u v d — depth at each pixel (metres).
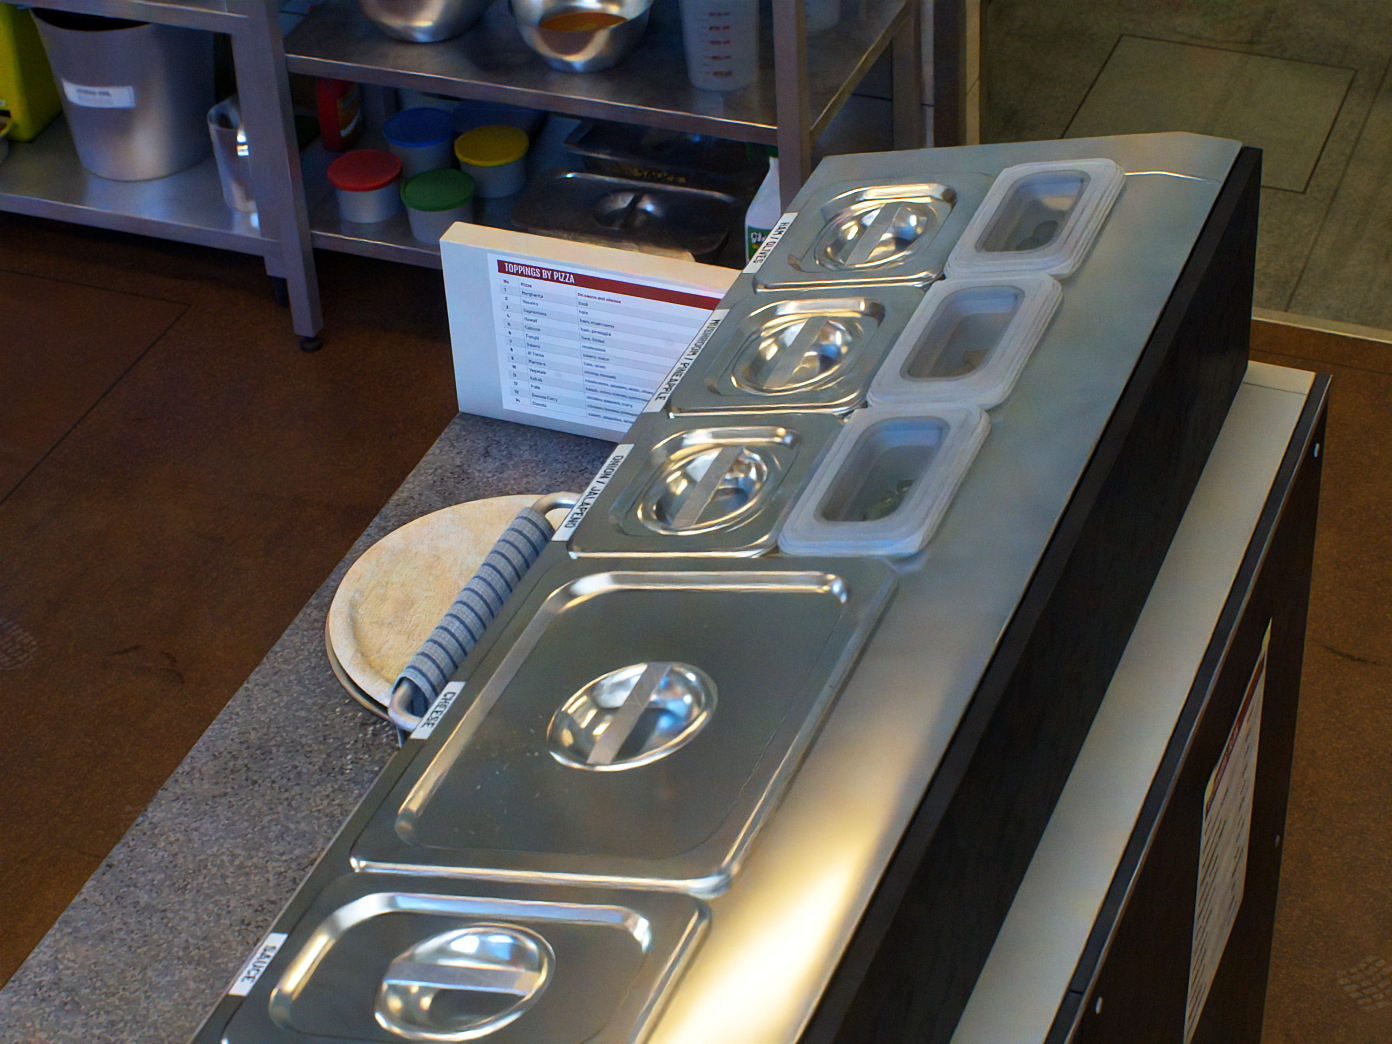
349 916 1.703
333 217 4.378
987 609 1.806
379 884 1.714
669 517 2.021
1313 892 3.388
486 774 1.794
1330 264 4.491
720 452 2.042
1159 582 2.160
